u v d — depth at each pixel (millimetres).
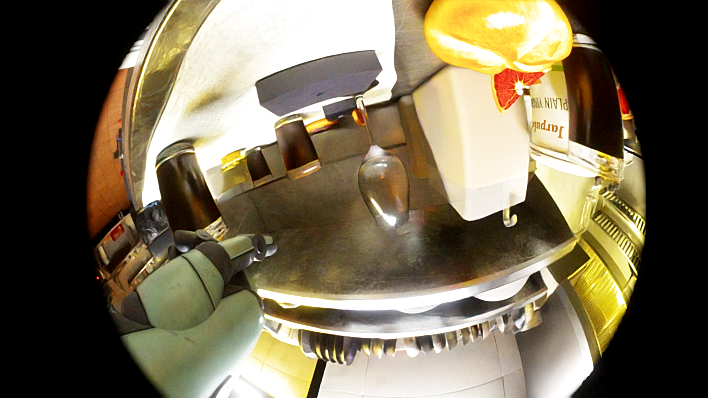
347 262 483
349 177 633
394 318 477
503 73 93
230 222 890
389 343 579
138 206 83
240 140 231
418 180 600
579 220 486
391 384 768
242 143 261
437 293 271
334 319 522
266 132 281
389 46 91
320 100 145
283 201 731
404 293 297
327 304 339
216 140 152
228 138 179
